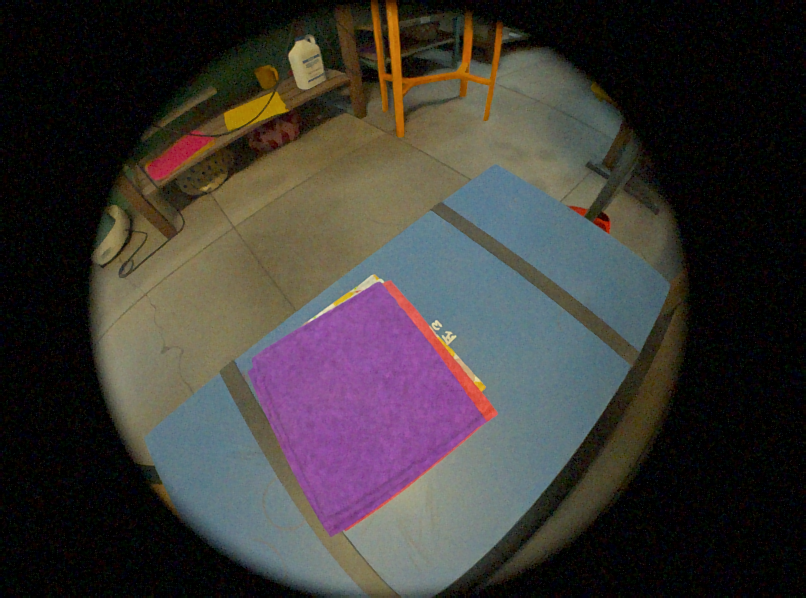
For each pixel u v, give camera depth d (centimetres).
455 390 30.2
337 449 28.9
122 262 111.3
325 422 30.3
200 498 29.2
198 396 35.5
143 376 83.6
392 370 32.3
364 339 34.5
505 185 48.7
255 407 34.1
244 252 104.4
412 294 39.9
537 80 155.0
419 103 145.6
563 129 126.0
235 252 104.9
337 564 25.4
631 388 68.5
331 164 125.0
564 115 132.7
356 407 30.7
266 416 33.6
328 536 26.8
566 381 32.3
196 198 125.1
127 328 93.5
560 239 42.2
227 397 35.1
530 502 26.7
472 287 39.5
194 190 120.1
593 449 63.0
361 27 125.5
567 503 44.7
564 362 33.4
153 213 101.5
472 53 181.6
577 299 37.1
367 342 34.3
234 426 33.3
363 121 140.8
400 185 113.5
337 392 31.7
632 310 35.5
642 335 33.6
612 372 32.0
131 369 85.2
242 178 127.7
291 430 30.2
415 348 33.3
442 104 143.3
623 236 92.5
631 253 39.8
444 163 118.0
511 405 31.7
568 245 41.5
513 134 125.4
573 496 45.2
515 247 42.1
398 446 28.5
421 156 121.6
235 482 30.1
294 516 28.1
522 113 134.5
